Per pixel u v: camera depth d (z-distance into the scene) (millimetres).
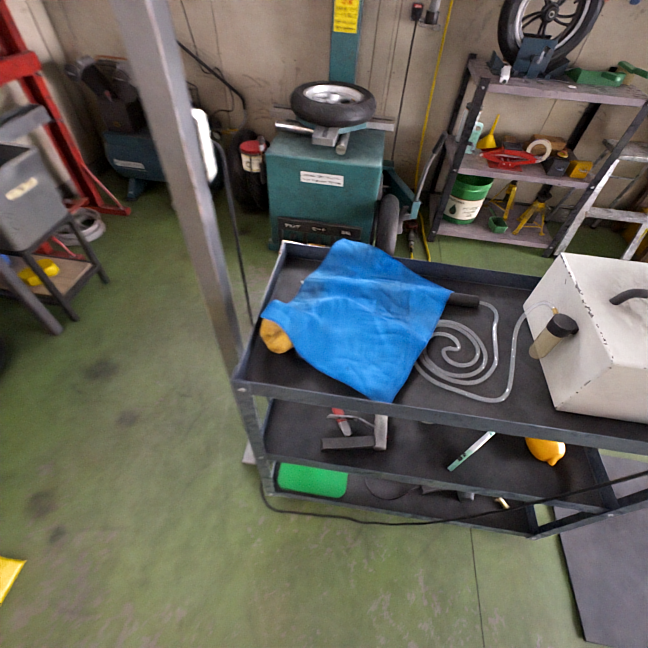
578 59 1723
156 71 362
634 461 1290
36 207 1291
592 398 505
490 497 1059
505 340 650
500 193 2282
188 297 1715
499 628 964
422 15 1679
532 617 983
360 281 719
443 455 814
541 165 1847
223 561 1026
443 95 1913
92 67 1844
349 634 937
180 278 1799
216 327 692
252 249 1986
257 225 2140
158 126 405
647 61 1694
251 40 1849
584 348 498
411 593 1002
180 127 403
